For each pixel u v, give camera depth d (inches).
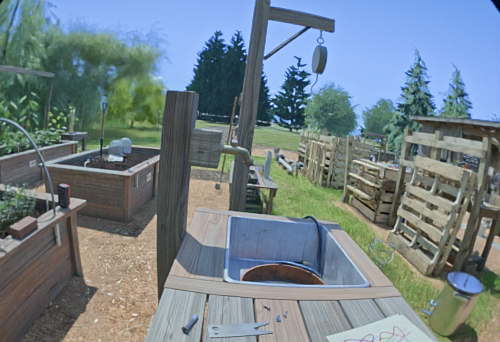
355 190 182.82
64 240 65.07
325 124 1315.75
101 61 415.66
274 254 47.80
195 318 19.86
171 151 31.80
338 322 21.27
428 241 104.78
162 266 35.11
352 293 26.09
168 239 34.25
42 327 45.03
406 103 1258.15
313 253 48.01
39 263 51.54
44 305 51.49
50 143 191.11
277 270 41.10
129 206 118.51
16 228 41.30
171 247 34.51
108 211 116.95
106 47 407.00
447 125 381.89
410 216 118.69
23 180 135.80
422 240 109.36
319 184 256.87
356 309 23.22
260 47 54.78
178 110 30.76
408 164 143.81
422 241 109.15
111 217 117.64
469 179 86.26
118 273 78.74
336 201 210.82
